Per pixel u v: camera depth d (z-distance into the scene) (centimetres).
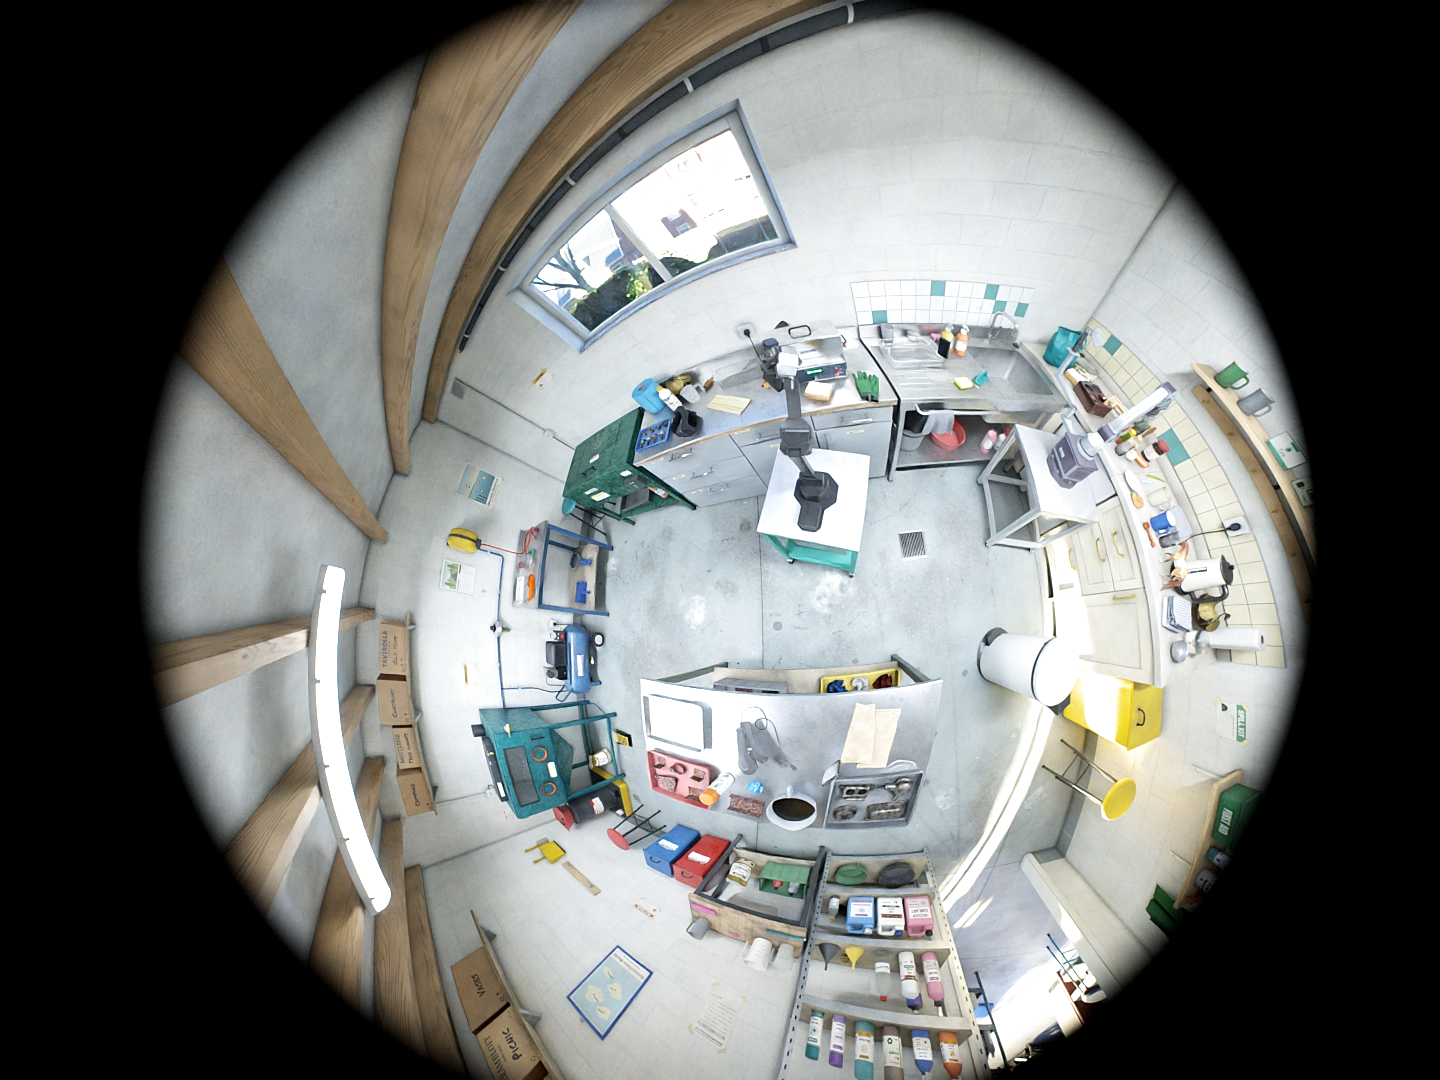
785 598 181.1
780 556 189.7
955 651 116.2
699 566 216.8
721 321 103.6
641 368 134.4
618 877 79.6
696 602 210.4
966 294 42.3
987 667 91.4
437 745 69.7
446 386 80.8
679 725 98.4
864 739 65.3
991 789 58.0
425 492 104.2
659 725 102.4
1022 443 61.4
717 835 141.1
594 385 140.6
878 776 56.8
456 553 137.0
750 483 179.9
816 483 103.5
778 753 78.7
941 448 127.5
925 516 146.8
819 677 138.1
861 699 72.5
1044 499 53.2
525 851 68.0
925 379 80.6
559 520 257.9
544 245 34.1
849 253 49.7
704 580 211.9
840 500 108.3
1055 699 33.1
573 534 221.3
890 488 162.8
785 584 183.4
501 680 157.0
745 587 195.8
